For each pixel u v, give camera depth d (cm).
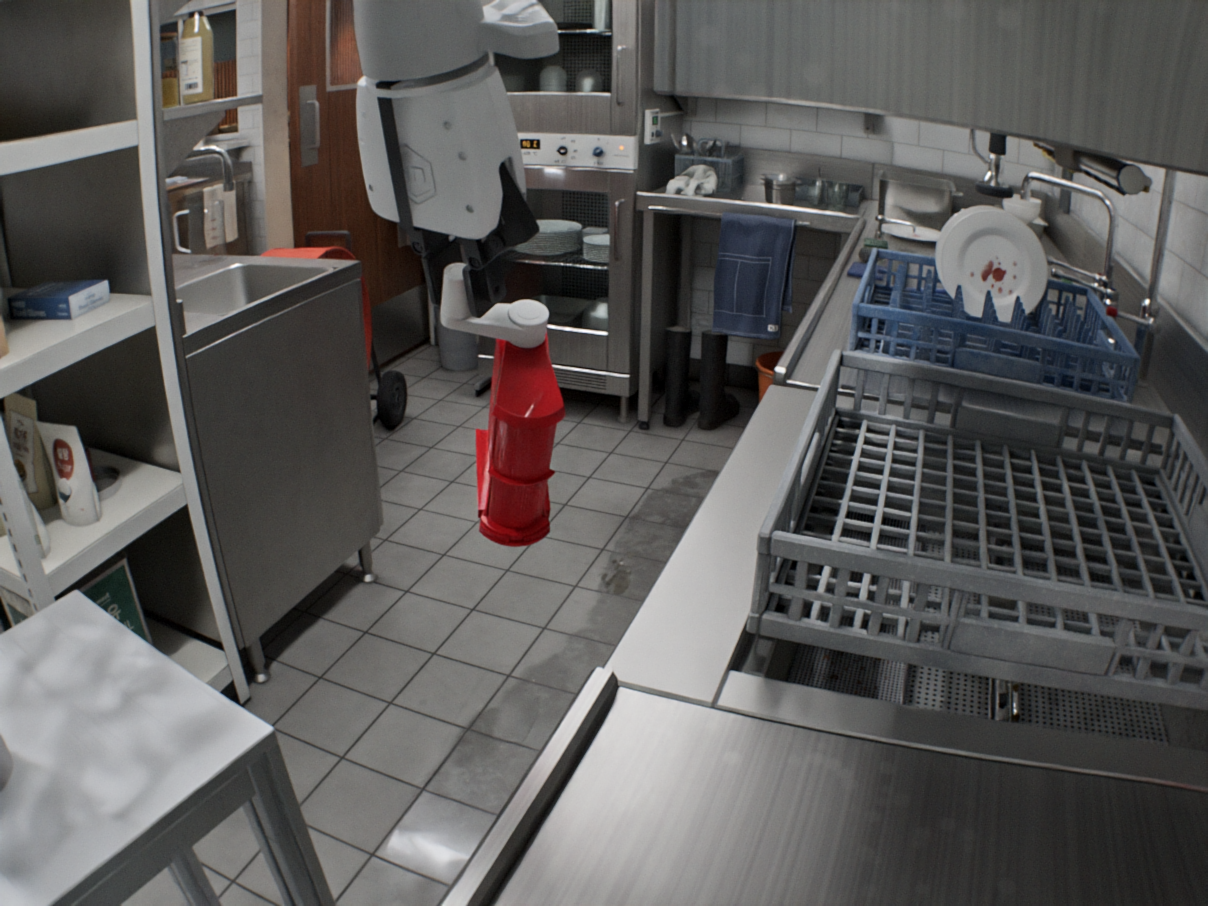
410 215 51.3
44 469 141.3
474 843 150.7
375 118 47.4
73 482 135.8
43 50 131.5
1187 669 63.1
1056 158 68.3
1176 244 129.9
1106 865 46.5
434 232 55.9
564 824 53.6
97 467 156.6
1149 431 96.5
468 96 44.1
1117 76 37.9
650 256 293.3
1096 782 53.6
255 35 372.8
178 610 182.1
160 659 73.6
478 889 46.5
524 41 42.4
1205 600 73.7
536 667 199.6
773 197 273.4
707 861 50.6
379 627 211.5
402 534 252.5
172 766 61.2
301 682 190.5
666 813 54.6
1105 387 128.2
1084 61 38.3
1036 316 160.6
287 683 189.7
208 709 68.1
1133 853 47.1
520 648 205.9
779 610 75.8
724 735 61.5
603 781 57.3
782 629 71.3
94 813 55.2
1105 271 157.6
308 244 289.0
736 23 45.2
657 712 63.9
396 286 376.6
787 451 105.5
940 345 128.9
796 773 57.6
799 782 56.8
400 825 153.6
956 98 42.4
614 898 48.0
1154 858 46.5
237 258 208.7
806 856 50.6
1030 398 101.7
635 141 277.2
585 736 60.2
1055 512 90.1
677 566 82.3
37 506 143.2
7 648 72.1
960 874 47.8
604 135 279.4
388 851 147.2
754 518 90.6
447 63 43.0
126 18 121.6
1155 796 51.4
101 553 136.2
